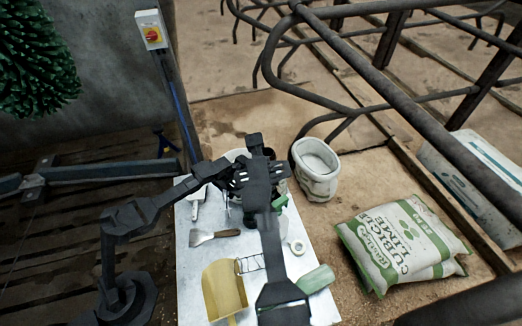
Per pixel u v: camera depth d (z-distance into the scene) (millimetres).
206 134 2268
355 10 1181
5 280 1687
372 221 1370
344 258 1486
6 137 2404
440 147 511
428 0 1232
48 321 1517
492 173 441
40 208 2060
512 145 2032
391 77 2842
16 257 1788
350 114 1695
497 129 2162
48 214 2028
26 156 2473
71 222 1960
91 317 774
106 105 2417
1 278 1697
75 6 1803
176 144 2503
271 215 500
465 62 2923
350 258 1457
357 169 1929
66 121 2436
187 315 814
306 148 1738
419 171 1805
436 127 527
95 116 2473
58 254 1794
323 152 1683
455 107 2382
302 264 907
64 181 2138
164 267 1704
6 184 2042
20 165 2394
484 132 2144
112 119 2544
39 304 1588
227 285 867
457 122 2059
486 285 418
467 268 1427
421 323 483
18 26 985
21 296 1617
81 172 2092
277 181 632
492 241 1428
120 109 2485
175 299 1570
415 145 2122
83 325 761
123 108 2485
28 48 1044
